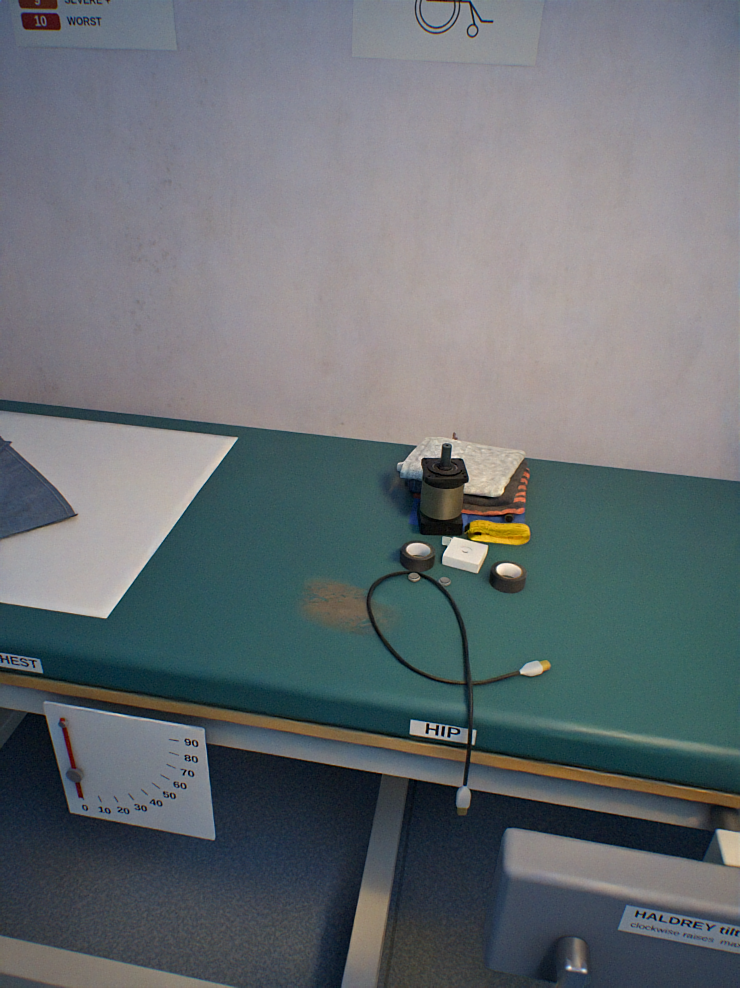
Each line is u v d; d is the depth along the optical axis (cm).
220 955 131.5
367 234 131.0
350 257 133.5
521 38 112.5
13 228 142.4
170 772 92.3
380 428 149.2
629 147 117.2
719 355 130.3
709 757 76.7
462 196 125.1
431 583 98.5
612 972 75.7
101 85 126.8
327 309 139.0
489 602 95.5
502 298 132.2
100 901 139.1
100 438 131.0
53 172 135.6
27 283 147.5
